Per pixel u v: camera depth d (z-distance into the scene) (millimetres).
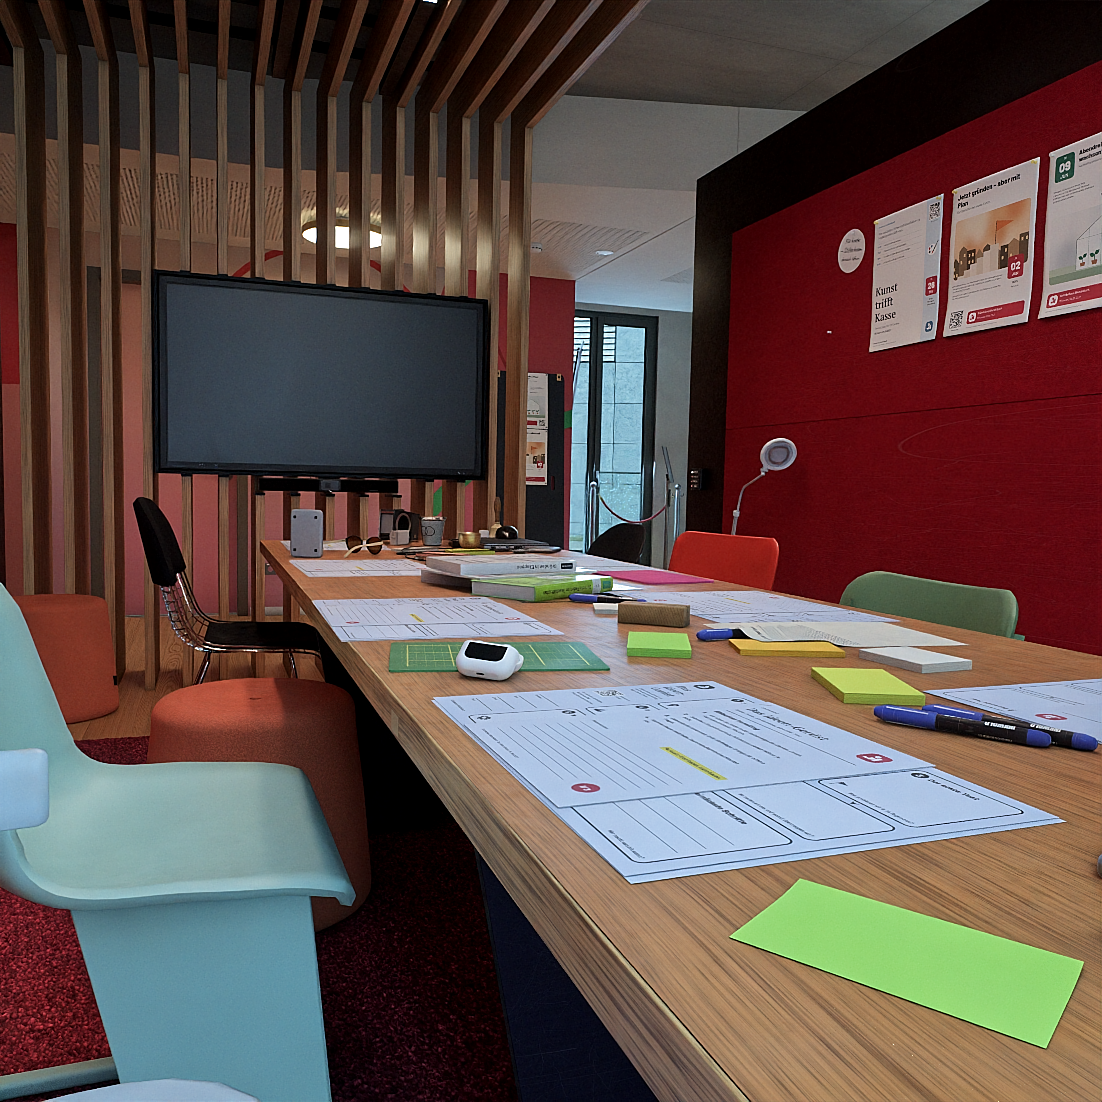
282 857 1215
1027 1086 318
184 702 1988
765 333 3620
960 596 1623
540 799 598
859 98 3102
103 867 1227
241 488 6488
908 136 2887
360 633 1236
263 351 4244
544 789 612
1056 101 2379
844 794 619
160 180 5000
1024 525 2477
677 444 9957
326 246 4346
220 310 4171
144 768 1495
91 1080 1442
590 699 880
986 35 2597
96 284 6093
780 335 3526
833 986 380
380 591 1728
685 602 1641
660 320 9783
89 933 1088
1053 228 2384
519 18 3666
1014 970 395
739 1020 354
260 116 4184
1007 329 2527
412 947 1893
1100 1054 338
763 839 536
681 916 439
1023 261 2475
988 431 2589
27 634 1404
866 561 3071
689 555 2498
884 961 400
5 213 5696
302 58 3900
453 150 4653
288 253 4440
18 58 3857
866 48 4301
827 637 1289
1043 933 430
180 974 1128
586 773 649
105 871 1210
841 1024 353
